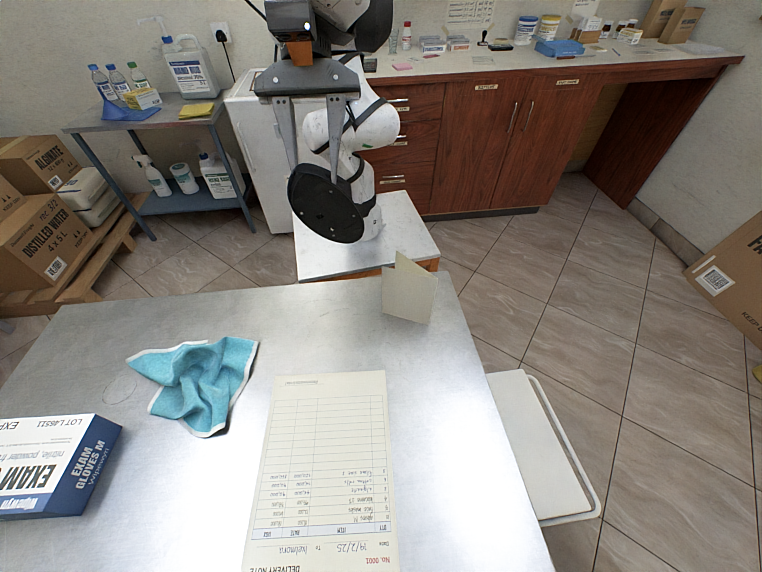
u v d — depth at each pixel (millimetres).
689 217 1733
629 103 1995
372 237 1005
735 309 1476
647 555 946
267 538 416
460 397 539
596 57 1467
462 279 1728
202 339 632
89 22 1548
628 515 1012
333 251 970
